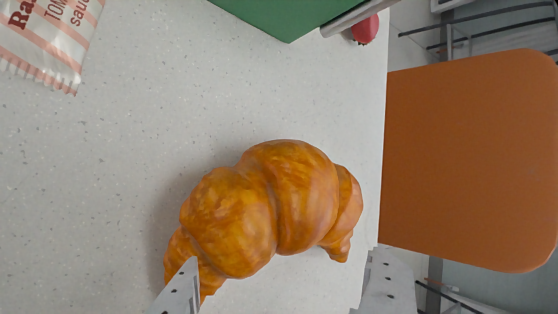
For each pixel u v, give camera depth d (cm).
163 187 13.7
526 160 43.5
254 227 11.3
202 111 14.9
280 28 16.3
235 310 16.1
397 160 58.3
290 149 13.1
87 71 11.8
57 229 11.2
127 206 12.7
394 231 56.0
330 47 20.8
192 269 9.9
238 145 16.2
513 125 45.6
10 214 10.3
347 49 21.9
